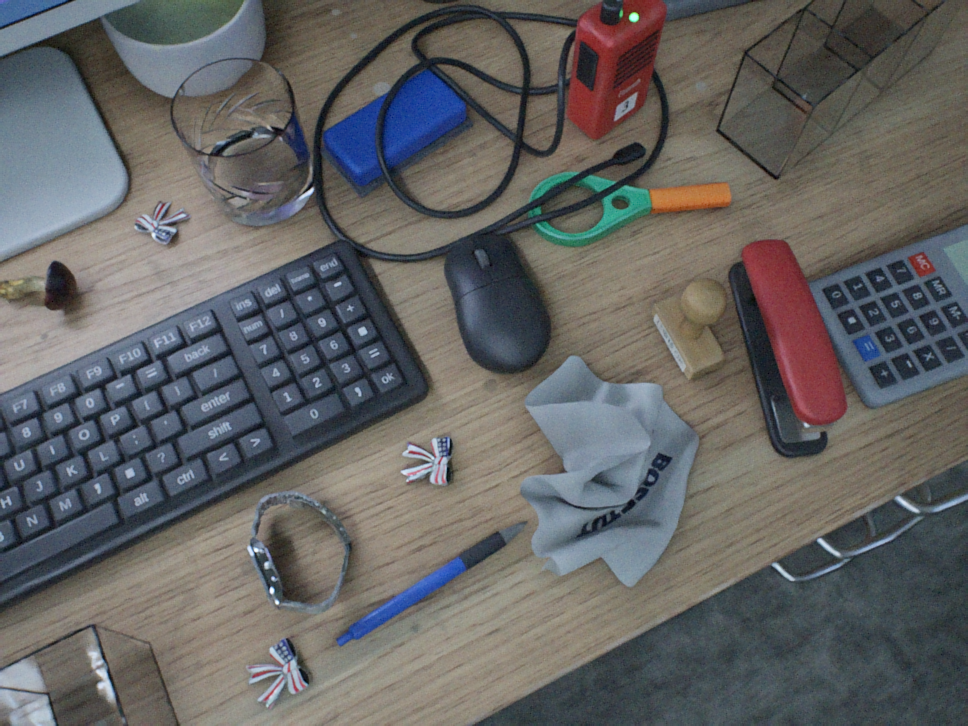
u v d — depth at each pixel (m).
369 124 0.676
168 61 0.655
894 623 1.255
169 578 0.566
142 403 0.590
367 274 0.636
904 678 1.225
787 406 0.601
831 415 0.548
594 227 0.657
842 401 0.551
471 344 0.603
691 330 0.599
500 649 0.548
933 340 0.612
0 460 0.579
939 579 1.279
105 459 0.576
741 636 1.249
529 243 0.665
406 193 0.683
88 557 0.559
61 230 0.664
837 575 1.282
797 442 0.592
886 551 1.296
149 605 0.560
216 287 0.651
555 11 0.757
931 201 0.677
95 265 0.660
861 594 1.271
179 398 0.592
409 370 0.608
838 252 0.660
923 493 0.866
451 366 0.625
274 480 0.592
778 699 1.216
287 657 0.538
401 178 0.689
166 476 0.573
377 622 0.546
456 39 0.745
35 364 0.627
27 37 0.588
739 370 0.622
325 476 0.593
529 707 1.214
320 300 0.620
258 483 0.591
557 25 0.751
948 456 0.595
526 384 0.619
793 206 0.676
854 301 0.627
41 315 0.643
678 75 0.728
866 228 0.668
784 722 1.204
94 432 0.582
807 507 0.582
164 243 0.661
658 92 0.717
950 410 0.609
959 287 0.626
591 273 0.654
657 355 0.627
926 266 0.631
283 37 0.747
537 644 0.549
